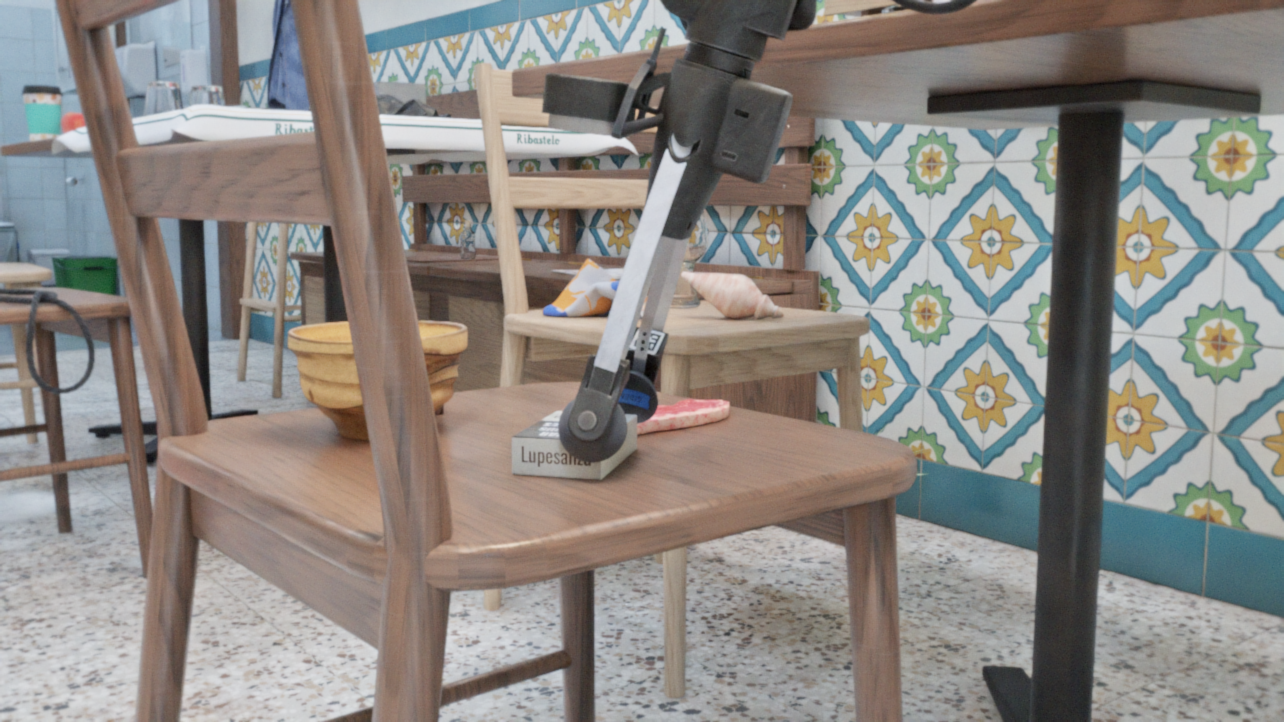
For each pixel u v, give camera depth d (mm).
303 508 625
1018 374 2093
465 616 1754
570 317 1635
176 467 767
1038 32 732
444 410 910
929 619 1751
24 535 2164
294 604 1802
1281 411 1741
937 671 1557
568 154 2313
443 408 893
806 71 938
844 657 1603
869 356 2364
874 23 829
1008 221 2085
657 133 676
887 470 733
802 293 2404
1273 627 1728
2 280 2552
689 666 1569
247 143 598
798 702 1459
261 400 3618
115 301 1850
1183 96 1027
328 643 1645
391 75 3930
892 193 2287
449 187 3539
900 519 2301
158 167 707
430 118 1958
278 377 3650
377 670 565
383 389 535
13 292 1961
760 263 2594
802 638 1672
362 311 527
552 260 3172
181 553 814
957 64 885
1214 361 1813
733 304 1590
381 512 613
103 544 2109
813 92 1118
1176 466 1874
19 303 1807
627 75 1044
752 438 809
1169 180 1849
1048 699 1190
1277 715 1430
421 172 3737
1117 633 1698
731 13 650
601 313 1647
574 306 1619
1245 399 1781
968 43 773
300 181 559
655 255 681
